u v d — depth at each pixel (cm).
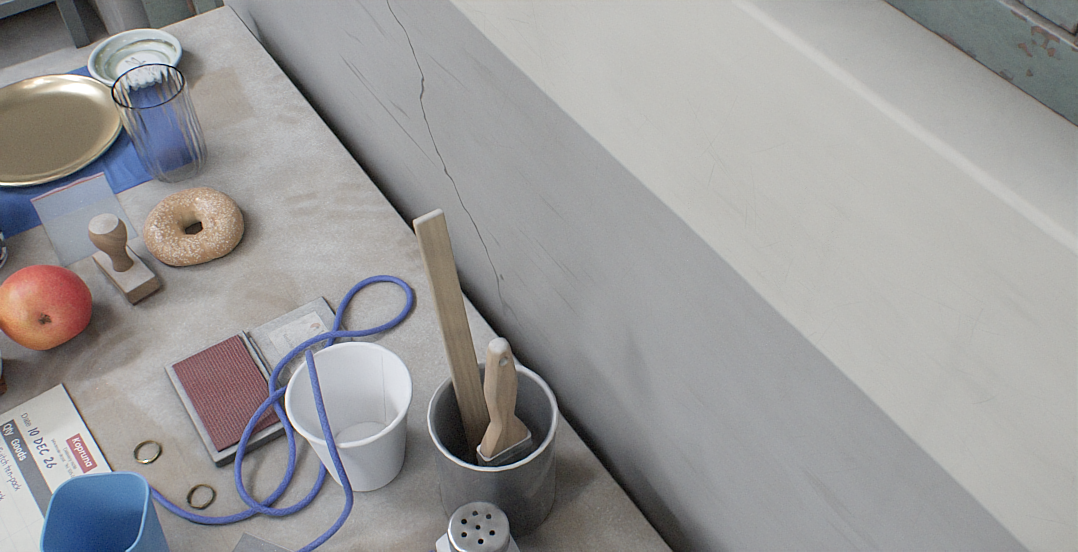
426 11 75.8
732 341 58.6
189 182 100.6
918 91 40.9
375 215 97.5
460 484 70.3
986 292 40.1
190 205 95.3
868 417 50.5
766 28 44.3
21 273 84.0
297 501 78.0
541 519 76.0
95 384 85.1
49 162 102.4
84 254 94.6
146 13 227.8
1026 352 39.7
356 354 76.6
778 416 57.9
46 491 78.4
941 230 40.7
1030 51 39.6
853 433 52.3
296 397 74.2
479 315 89.5
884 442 50.3
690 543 77.4
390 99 91.8
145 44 113.0
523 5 62.4
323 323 88.5
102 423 82.6
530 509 73.3
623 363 73.3
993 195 37.7
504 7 64.7
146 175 101.2
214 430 80.5
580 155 64.7
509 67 67.9
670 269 61.2
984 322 40.9
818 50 42.7
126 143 104.3
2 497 78.1
